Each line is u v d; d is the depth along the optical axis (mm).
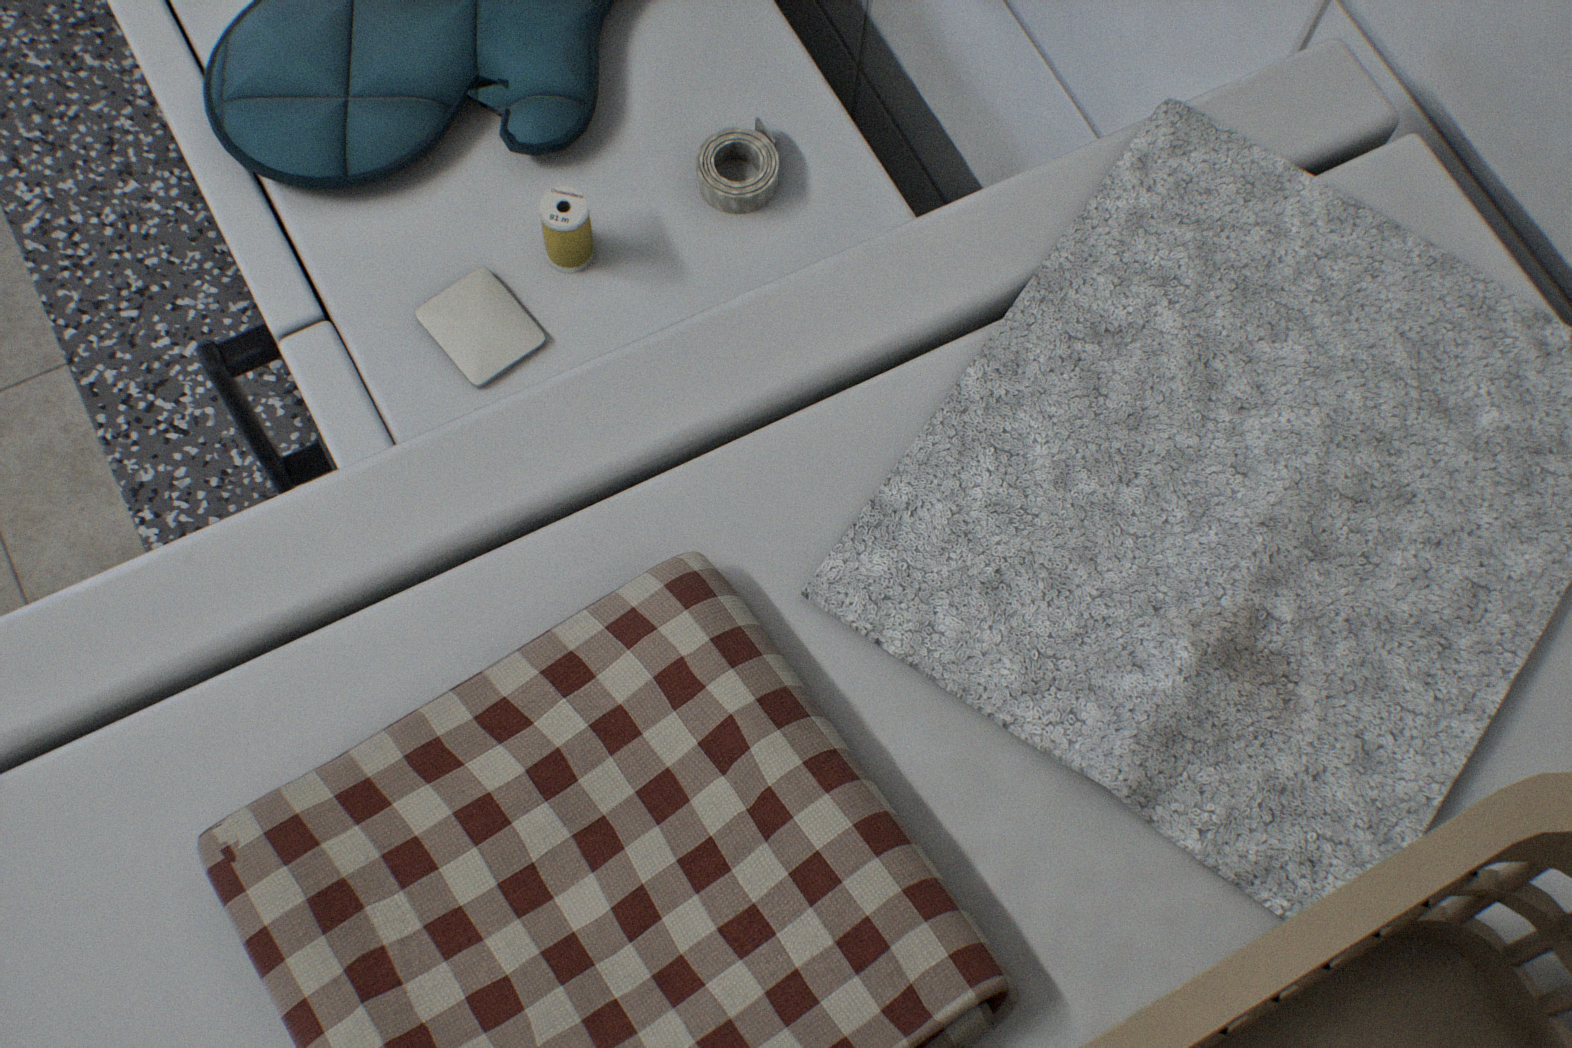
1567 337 525
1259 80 561
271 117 857
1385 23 607
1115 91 803
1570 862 393
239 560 483
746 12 929
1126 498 498
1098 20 789
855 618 480
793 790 449
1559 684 488
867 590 483
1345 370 516
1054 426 505
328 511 490
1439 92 597
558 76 876
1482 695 480
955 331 529
